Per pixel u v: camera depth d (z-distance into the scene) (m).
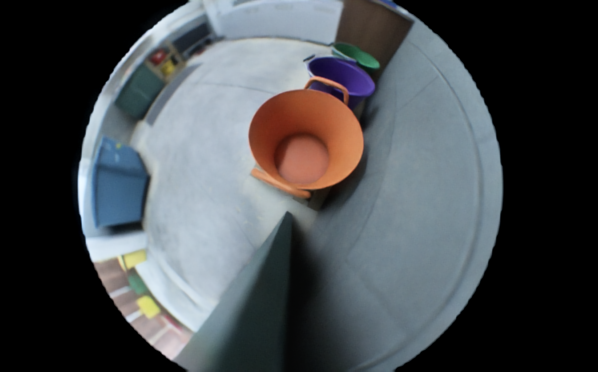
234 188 0.699
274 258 0.151
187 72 0.866
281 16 0.432
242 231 0.678
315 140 0.581
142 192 0.623
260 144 0.401
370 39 0.251
